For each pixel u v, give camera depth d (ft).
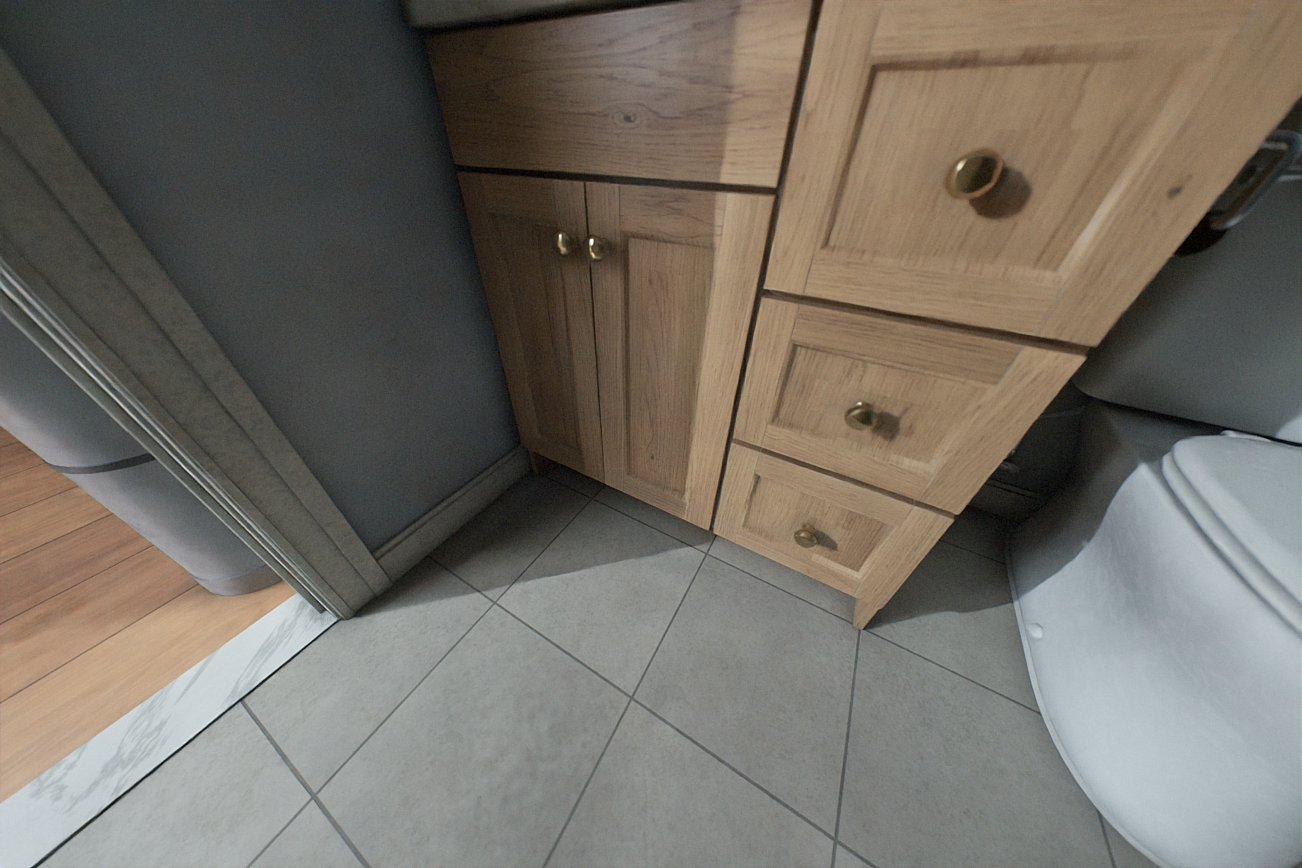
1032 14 0.844
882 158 1.097
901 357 1.332
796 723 1.878
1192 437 1.523
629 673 2.037
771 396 1.666
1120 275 0.980
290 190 1.466
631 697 1.949
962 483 1.453
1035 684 2.035
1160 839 1.509
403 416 2.163
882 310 1.339
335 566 2.057
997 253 1.089
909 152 1.057
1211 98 0.790
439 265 2.064
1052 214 0.991
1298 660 1.015
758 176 1.262
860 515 1.790
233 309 1.436
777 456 1.837
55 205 1.044
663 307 1.707
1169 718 1.472
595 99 1.389
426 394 2.244
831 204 1.208
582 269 1.815
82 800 1.592
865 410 1.397
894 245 1.198
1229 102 0.783
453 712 1.879
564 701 1.928
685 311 1.669
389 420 2.099
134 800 1.605
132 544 2.595
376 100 1.605
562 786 1.673
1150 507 1.484
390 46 1.588
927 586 2.491
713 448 1.997
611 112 1.385
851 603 2.384
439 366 2.259
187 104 1.201
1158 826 1.508
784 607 2.353
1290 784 1.177
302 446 1.777
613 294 1.801
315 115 1.460
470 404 2.549
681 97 1.253
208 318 1.387
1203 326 1.607
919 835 1.580
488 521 2.828
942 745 1.822
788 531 2.049
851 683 2.025
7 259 1.006
